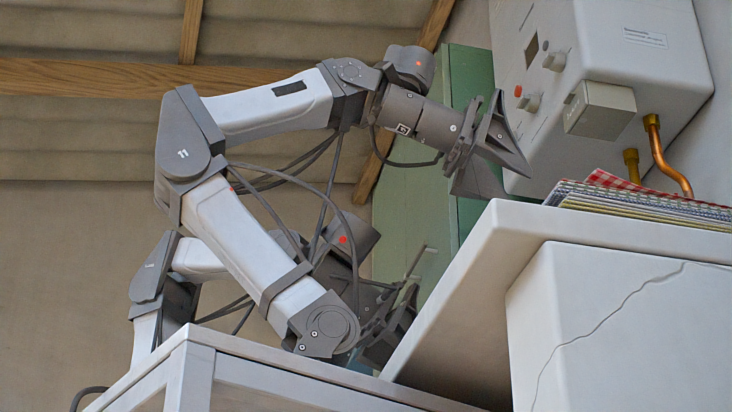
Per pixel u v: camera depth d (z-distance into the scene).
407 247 2.115
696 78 1.506
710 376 0.704
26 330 3.280
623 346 0.699
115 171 3.561
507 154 1.227
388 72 1.252
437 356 0.913
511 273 0.783
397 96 1.244
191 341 0.780
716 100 1.506
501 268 0.776
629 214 0.780
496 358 0.915
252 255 1.083
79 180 3.637
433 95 2.080
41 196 3.565
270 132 1.218
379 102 1.261
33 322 3.301
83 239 3.513
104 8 2.852
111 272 3.470
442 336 0.878
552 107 1.569
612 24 1.527
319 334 1.027
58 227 3.515
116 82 2.913
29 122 3.308
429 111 1.246
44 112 3.211
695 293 0.741
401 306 1.353
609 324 0.707
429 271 1.918
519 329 0.759
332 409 0.829
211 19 3.017
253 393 0.798
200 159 1.114
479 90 2.030
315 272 1.347
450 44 2.082
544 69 1.627
